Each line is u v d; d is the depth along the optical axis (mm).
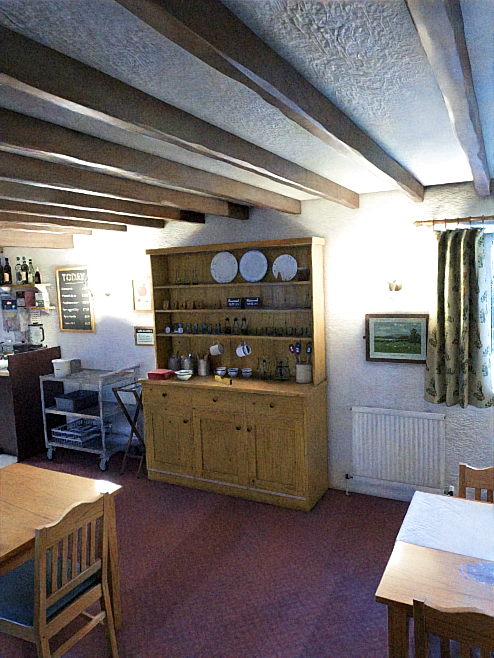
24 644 2363
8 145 1594
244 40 1087
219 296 4200
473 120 1536
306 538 3203
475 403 3280
